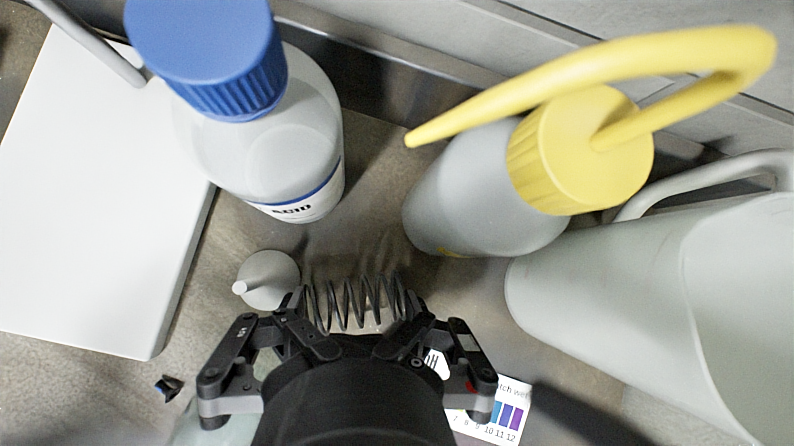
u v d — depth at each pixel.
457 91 0.190
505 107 0.060
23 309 0.198
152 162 0.215
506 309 0.258
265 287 0.206
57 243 0.203
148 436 0.216
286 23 0.171
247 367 0.142
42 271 0.201
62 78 0.211
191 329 0.225
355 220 0.247
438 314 0.250
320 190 0.160
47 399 0.209
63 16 0.156
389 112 0.238
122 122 0.214
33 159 0.205
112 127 0.213
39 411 0.208
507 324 0.257
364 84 0.209
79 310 0.202
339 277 0.242
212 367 0.130
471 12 0.154
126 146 0.214
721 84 0.060
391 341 0.148
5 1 0.225
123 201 0.211
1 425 0.205
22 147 0.205
